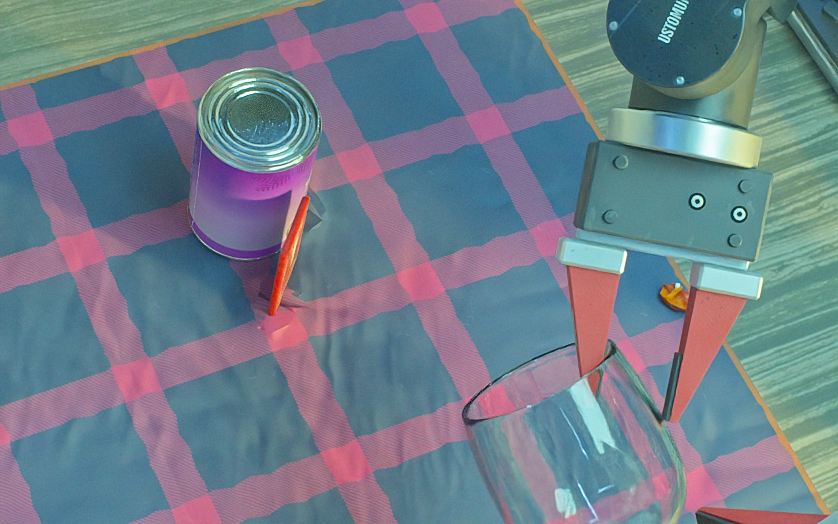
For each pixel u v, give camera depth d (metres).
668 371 1.052
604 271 0.746
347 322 1.028
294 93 0.975
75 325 0.994
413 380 1.016
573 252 0.744
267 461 0.972
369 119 1.108
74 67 1.087
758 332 1.080
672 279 1.088
